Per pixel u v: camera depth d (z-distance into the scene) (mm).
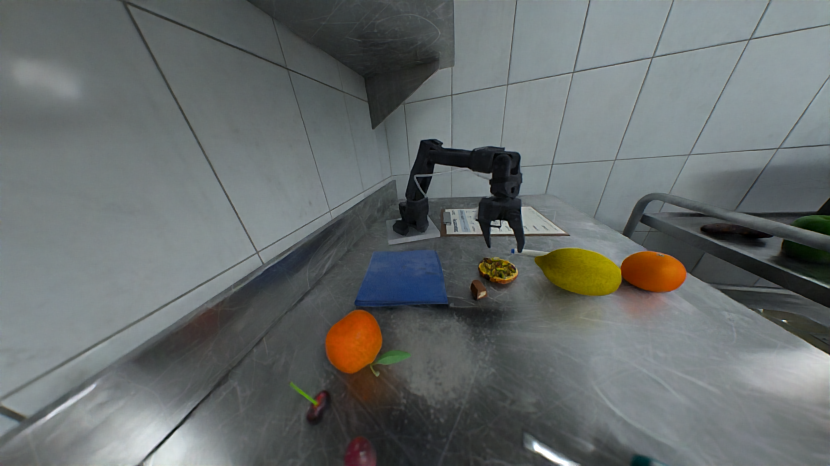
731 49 508
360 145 620
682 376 188
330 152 473
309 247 370
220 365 231
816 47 473
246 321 259
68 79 153
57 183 149
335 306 325
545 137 698
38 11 141
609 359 209
